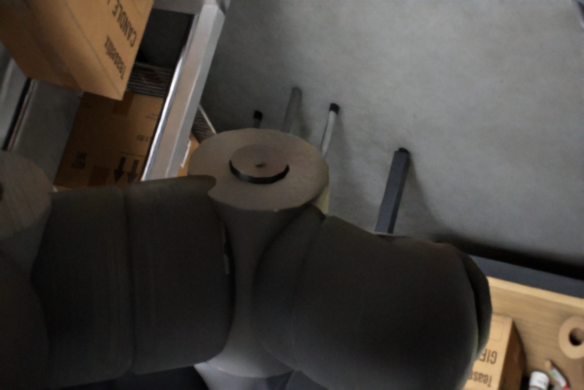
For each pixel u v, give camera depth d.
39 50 2.592
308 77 3.281
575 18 2.630
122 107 2.957
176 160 2.578
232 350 0.124
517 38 2.770
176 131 2.580
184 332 0.119
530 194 3.323
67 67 2.606
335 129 3.459
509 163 3.233
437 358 0.112
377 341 0.112
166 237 0.117
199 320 0.119
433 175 3.452
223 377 0.131
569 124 2.971
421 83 3.084
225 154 0.126
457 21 2.808
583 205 3.260
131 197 0.118
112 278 0.115
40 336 0.110
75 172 2.939
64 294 0.113
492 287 3.152
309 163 0.126
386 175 3.564
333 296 0.115
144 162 2.714
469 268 0.119
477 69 2.935
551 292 3.083
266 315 0.119
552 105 2.934
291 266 0.118
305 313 0.117
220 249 0.118
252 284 0.121
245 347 0.123
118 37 2.586
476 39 2.836
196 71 2.619
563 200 3.280
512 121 3.061
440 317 0.112
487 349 3.249
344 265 0.115
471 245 3.717
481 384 3.219
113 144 2.926
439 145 3.301
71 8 2.404
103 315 0.115
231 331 0.123
